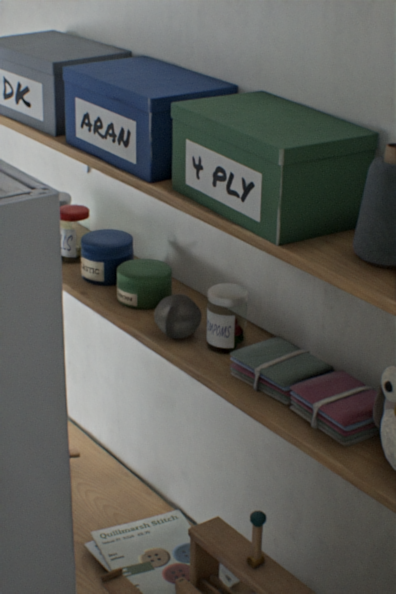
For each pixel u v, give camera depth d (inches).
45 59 83.49
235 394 72.03
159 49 84.00
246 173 65.34
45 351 52.23
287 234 64.29
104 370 104.20
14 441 53.00
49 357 52.49
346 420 65.70
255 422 85.26
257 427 85.19
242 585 87.74
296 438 67.20
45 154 103.84
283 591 69.86
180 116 70.36
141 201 91.45
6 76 89.09
